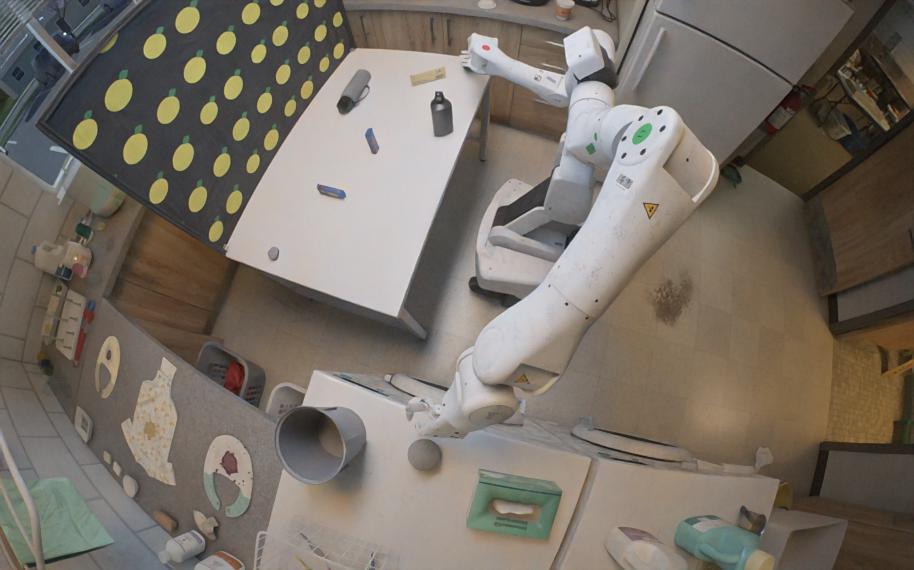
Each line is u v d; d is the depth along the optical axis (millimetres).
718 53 813
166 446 685
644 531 536
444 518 595
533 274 1371
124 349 785
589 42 507
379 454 643
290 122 1191
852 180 1255
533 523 526
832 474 1037
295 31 971
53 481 282
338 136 1186
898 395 1192
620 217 287
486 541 574
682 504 562
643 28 936
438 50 1562
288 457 513
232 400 738
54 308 846
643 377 1566
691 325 1634
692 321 1640
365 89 1268
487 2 1225
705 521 497
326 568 551
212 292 1597
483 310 1717
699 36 797
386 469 633
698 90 1016
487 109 1553
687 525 514
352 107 1235
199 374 773
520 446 640
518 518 551
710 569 471
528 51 1407
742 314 1630
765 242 1774
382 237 1040
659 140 251
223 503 644
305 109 1250
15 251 606
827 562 446
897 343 1032
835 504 810
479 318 1705
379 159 1138
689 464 645
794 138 2124
